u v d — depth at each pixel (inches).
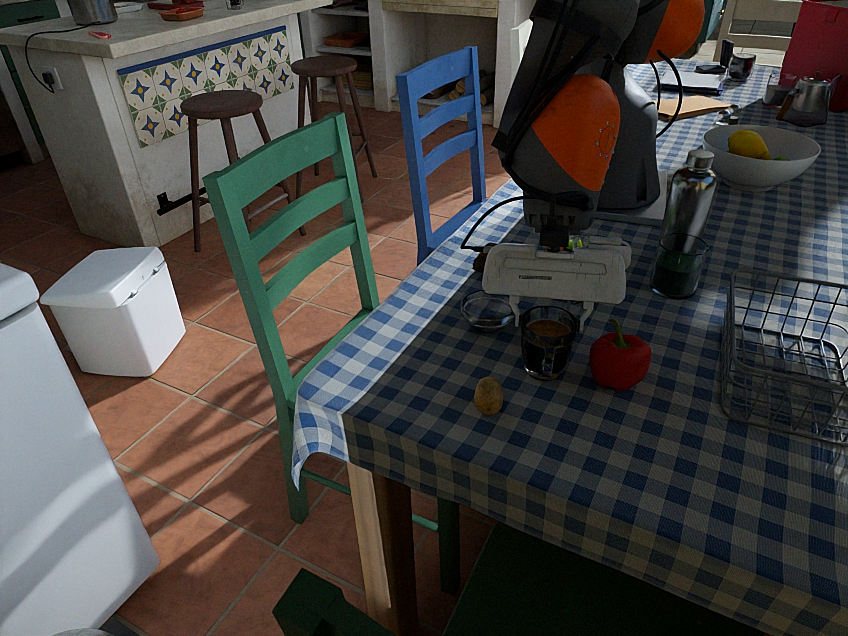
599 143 30.69
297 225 49.79
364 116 173.60
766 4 97.68
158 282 80.31
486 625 34.84
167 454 69.69
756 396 33.28
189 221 115.54
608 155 31.59
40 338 40.08
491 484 29.45
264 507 63.37
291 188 132.06
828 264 44.60
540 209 31.96
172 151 107.97
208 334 88.63
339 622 15.61
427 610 53.94
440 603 54.45
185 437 71.83
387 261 105.05
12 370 38.95
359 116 126.29
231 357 84.08
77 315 75.14
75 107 96.50
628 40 45.00
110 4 97.30
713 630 34.35
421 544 59.44
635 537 26.55
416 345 37.62
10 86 138.09
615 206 51.08
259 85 122.01
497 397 31.45
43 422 41.85
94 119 95.81
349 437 33.00
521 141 31.86
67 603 47.75
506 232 49.77
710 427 31.45
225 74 113.58
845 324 38.53
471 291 42.56
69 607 48.02
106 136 96.64
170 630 52.93
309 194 50.69
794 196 54.38
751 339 37.45
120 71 94.67
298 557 58.58
